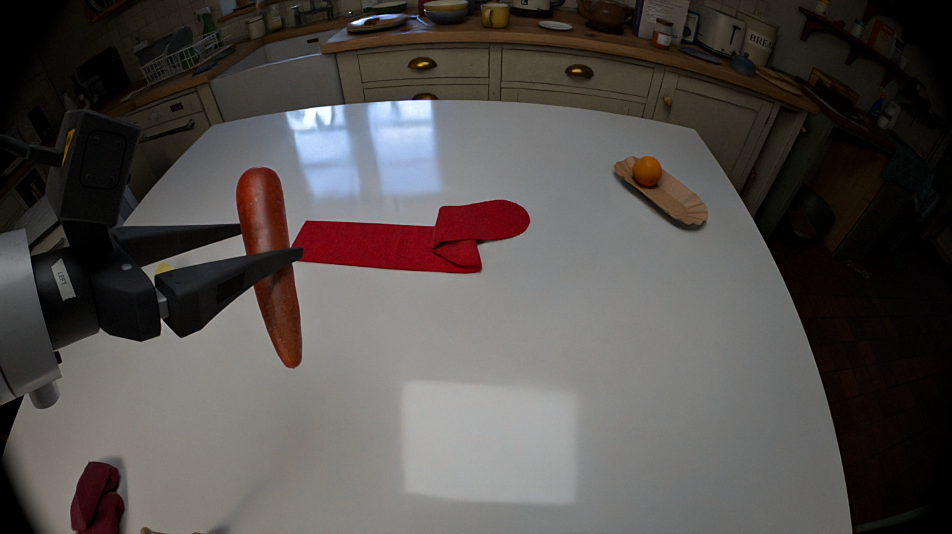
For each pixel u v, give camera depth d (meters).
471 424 0.375
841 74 1.158
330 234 0.550
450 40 0.983
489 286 0.490
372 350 0.430
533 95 1.166
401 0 1.312
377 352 0.428
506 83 1.137
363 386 0.400
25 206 1.015
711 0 1.120
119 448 0.305
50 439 0.277
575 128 0.770
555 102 1.180
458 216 0.556
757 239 0.560
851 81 1.160
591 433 0.365
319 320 0.455
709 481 0.315
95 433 0.308
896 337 1.215
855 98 1.060
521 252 0.528
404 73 1.115
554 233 0.553
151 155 1.296
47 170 1.122
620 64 1.028
